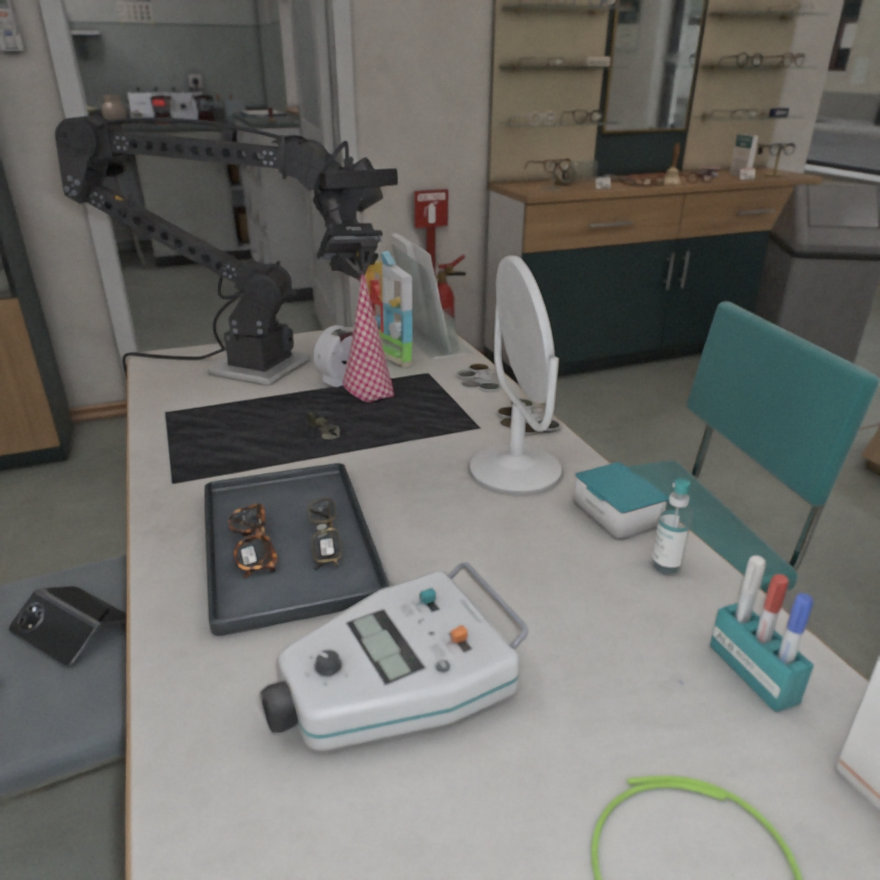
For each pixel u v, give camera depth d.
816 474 1.220
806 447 1.242
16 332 2.257
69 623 1.117
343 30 2.557
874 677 0.570
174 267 4.893
